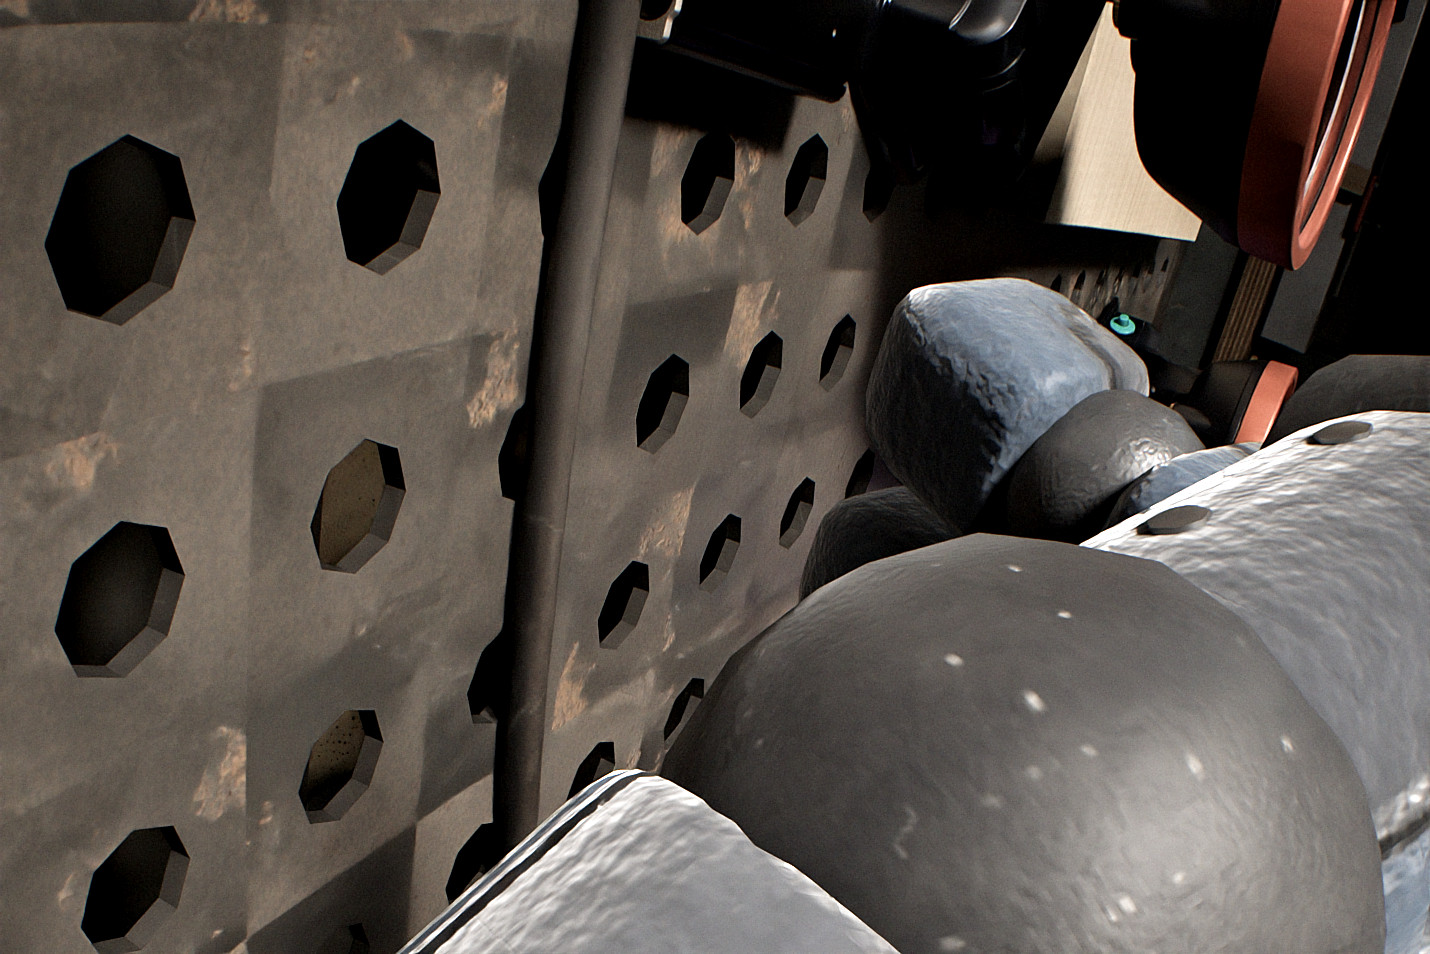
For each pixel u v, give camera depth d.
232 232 0.121
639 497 0.231
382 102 0.129
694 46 0.154
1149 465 0.076
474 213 0.153
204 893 0.172
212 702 0.156
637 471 0.226
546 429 0.184
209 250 0.120
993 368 0.079
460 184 0.148
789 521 0.651
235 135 0.114
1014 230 0.353
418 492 0.173
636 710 0.276
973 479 0.084
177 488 0.134
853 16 0.185
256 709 0.165
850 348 0.288
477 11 0.133
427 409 0.166
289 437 0.145
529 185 0.159
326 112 0.123
